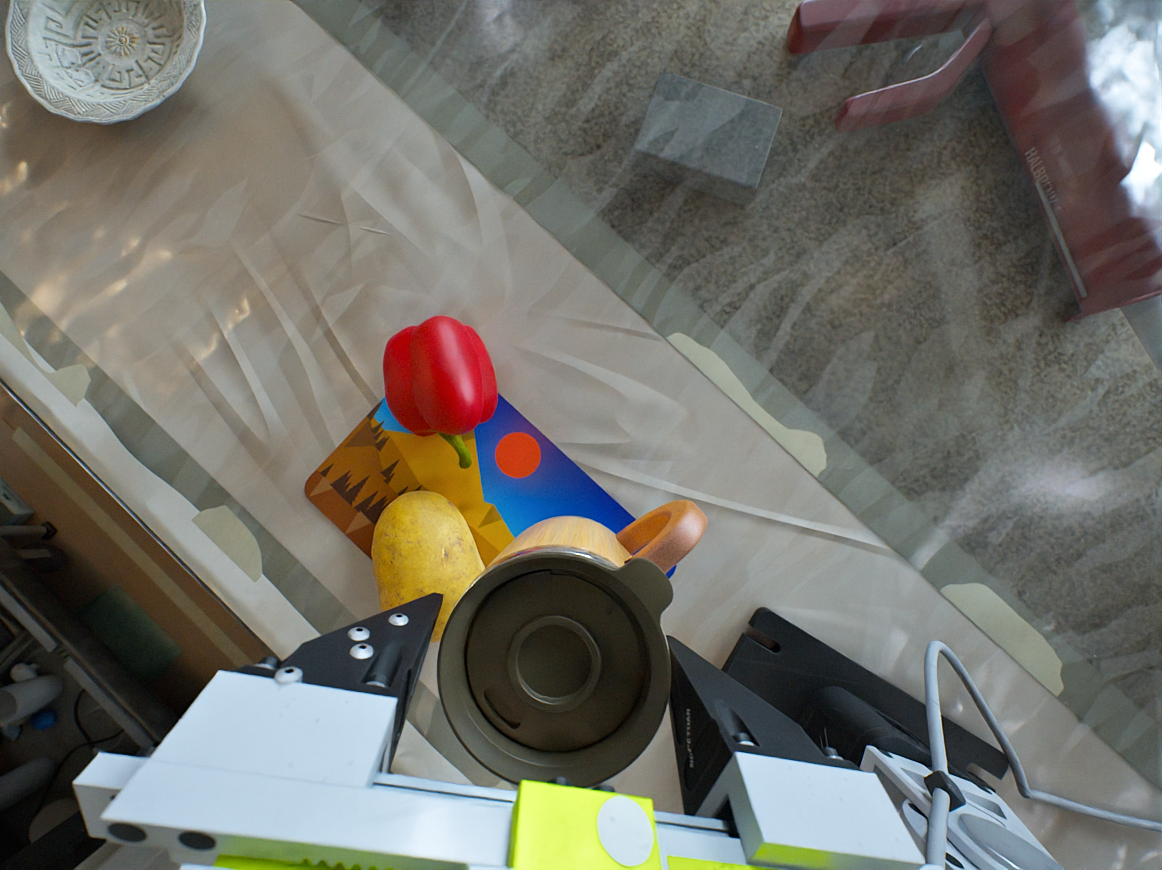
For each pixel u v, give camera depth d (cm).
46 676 109.5
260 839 8.5
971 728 35.1
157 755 9.2
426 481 36.5
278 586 36.2
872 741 27.9
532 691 17.1
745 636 34.9
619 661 17.1
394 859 8.8
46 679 108.6
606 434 36.6
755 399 36.6
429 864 8.9
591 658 17.1
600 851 8.7
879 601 35.7
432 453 36.6
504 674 17.3
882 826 11.6
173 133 38.4
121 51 37.7
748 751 12.8
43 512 128.8
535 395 36.9
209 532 36.6
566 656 17.2
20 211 38.2
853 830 11.3
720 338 36.8
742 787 11.8
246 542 36.5
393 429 36.7
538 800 9.2
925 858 19.7
